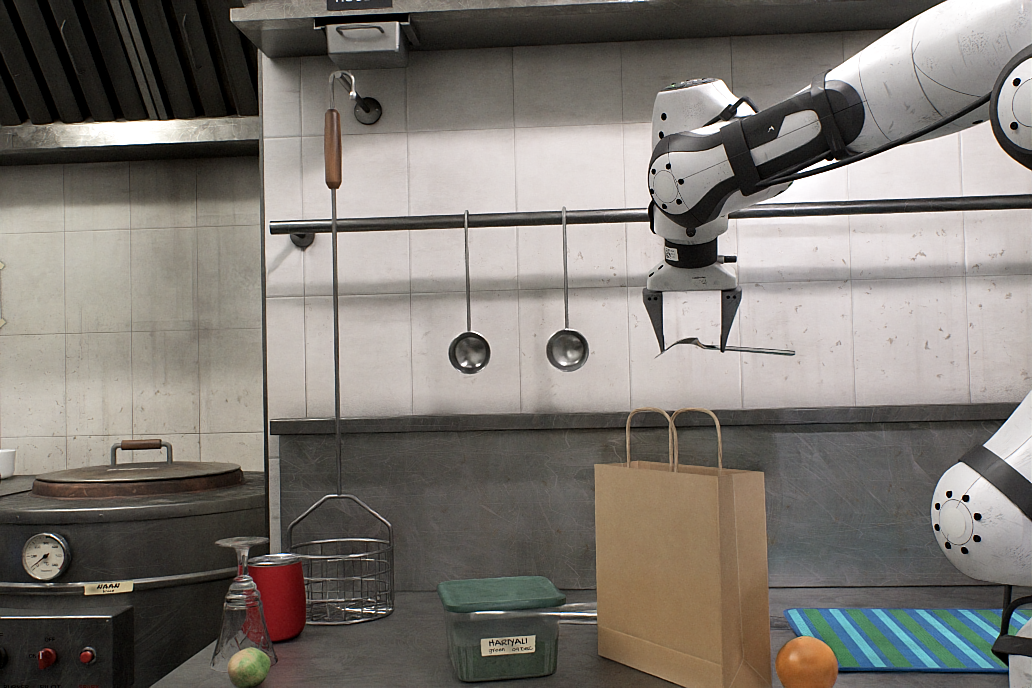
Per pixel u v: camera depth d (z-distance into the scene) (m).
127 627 2.006
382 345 1.854
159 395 2.907
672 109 1.118
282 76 1.882
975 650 1.319
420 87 1.863
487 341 1.733
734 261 1.214
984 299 1.781
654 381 1.817
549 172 1.842
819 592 1.707
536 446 1.786
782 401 1.800
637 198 1.829
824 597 1.668
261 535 2.210
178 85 2.659
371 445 1.807
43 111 2.726
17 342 2.942
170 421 2.902
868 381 1.791
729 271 1.214
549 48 1.849
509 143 1.849
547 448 1.785
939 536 0.806
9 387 2.939
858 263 1.798
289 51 1.847
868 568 1.740
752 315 1.808
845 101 0.886
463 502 1.792
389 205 1.861
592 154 1.837
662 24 1.752
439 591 1.320
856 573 1.741
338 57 1.703
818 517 1.748
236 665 1.226
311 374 1.861
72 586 2.011
